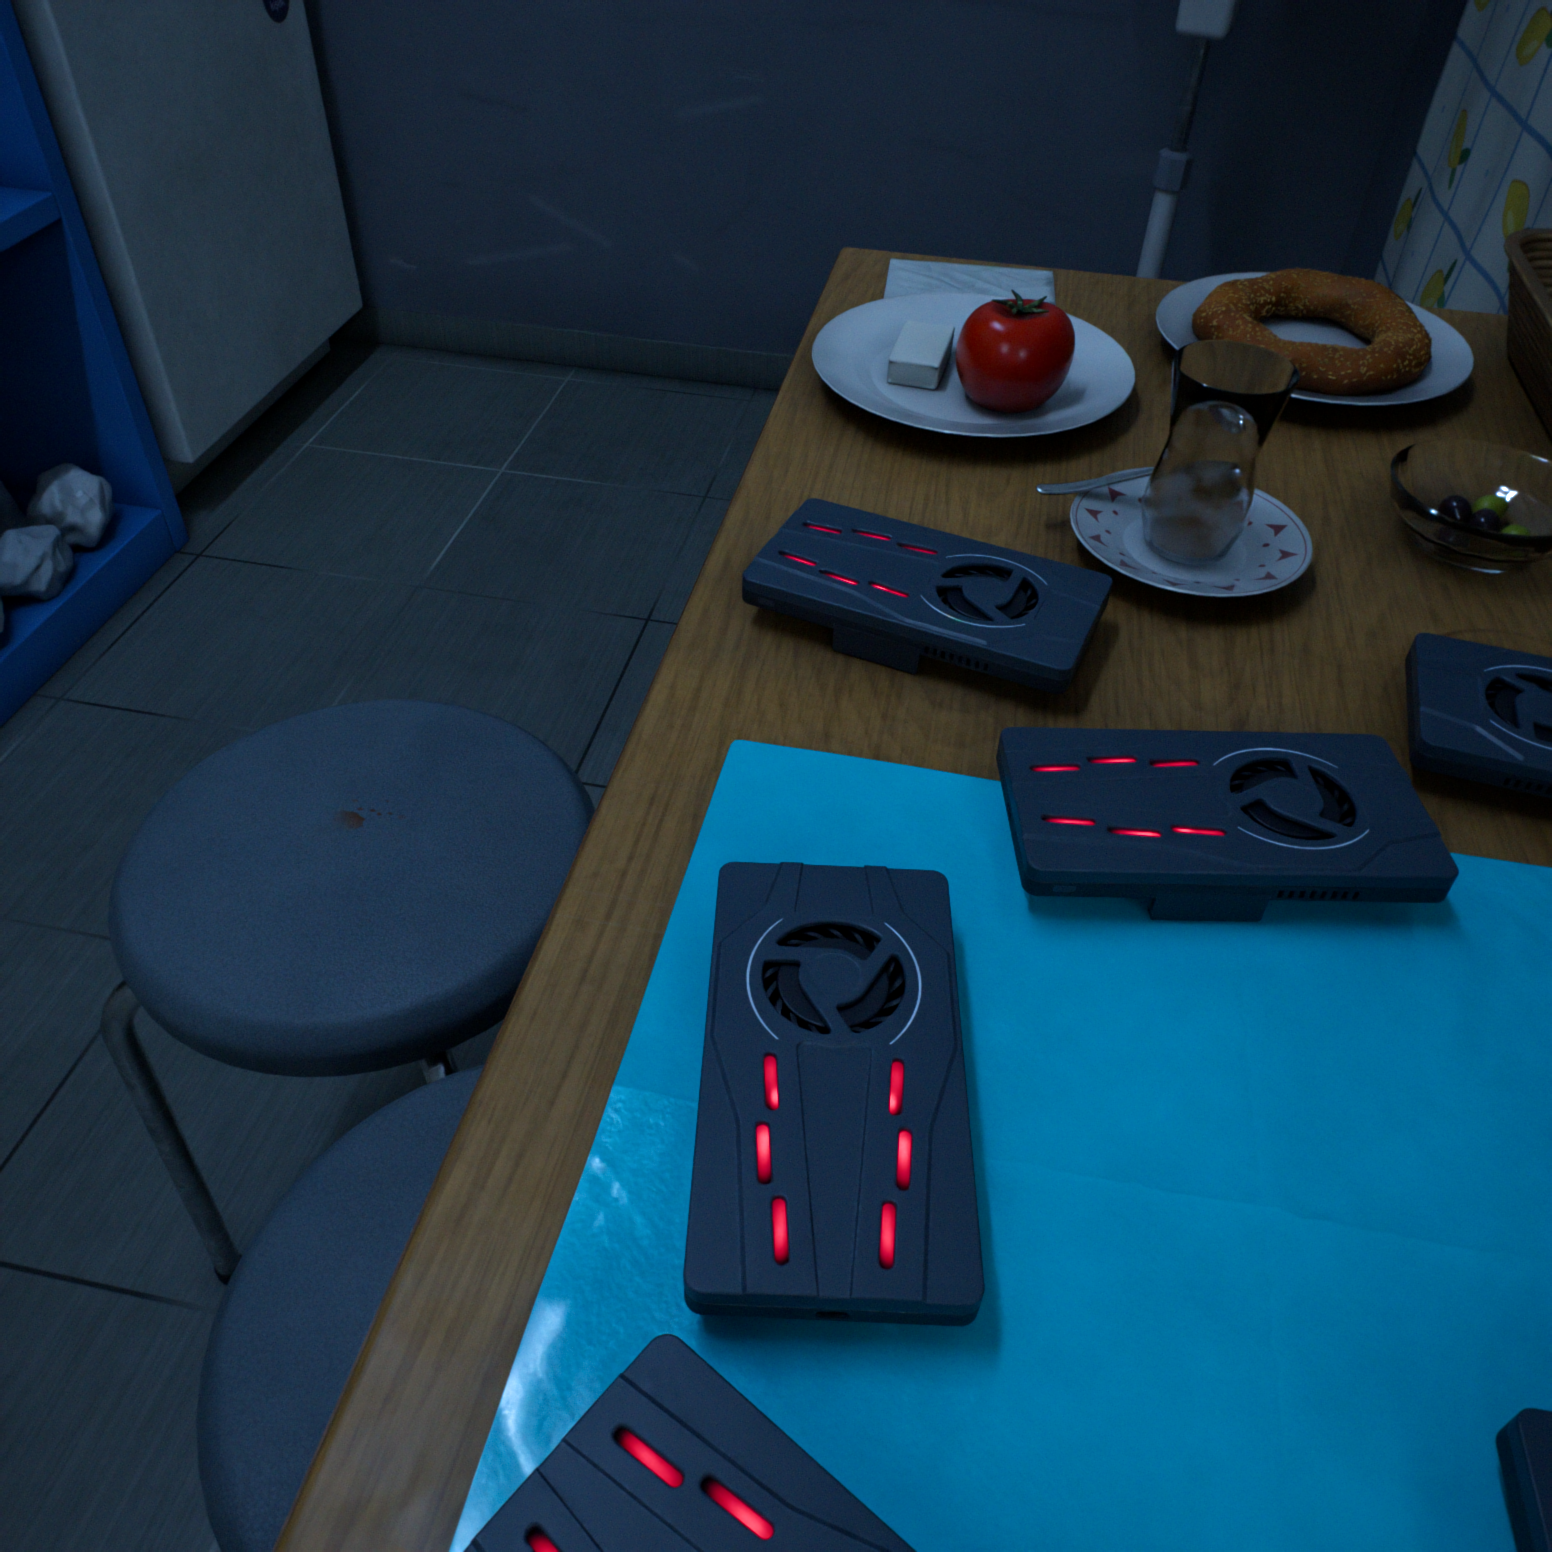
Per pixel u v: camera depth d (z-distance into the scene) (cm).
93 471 184.1
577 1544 28.0
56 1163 117.7
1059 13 187.7
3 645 161.7
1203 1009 42.7
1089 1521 31.2
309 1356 61.4
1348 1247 36.6
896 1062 37.8
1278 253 203.8
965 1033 41.8
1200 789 47.0
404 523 199.1
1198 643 58.1
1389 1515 31.5
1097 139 197.9
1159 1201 37.5
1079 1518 31.2
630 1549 28.0
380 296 239.6
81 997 131.4
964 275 88.8
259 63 190.4
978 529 64.7
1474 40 130.5
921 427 68.6
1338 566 63.1
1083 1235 36.7
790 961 40.4
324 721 95.6
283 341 208.3
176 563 189.2
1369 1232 36.9
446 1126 70.8
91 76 157.4
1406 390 74.7
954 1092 37.0
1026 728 49.4
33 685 165.8
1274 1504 31.5
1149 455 70.8
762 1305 32.8
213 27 178.7
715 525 201.3
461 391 232.0
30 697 165.9
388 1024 76.7
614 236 223.2
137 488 184.6
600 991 42.7
